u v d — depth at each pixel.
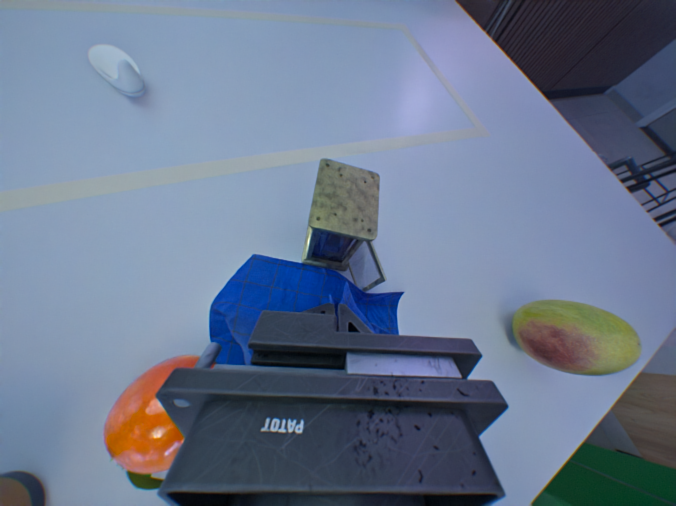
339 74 0.445
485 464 0.053
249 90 0.370
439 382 0.066
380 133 0.406
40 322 0.200
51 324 0.201
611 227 0.471
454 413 0.062
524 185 0.452
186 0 0.422
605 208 0.494
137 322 0.218
